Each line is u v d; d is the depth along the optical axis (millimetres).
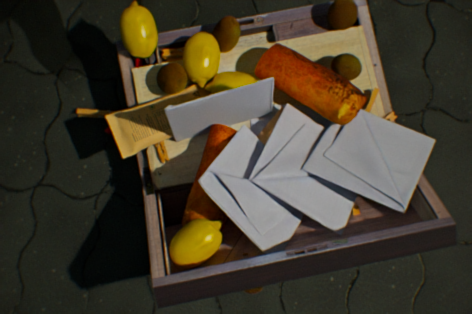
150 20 1279
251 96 1180
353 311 1306
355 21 1323
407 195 1180
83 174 1374
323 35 1335
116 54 1447
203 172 1215
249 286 1100
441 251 1340
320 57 1326
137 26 1265
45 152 1386
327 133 1248
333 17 1302
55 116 1407
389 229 1118
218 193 1133
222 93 1129
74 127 1401
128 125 1251
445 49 1460
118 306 1303
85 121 1405
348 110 1208
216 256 1185
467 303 1313
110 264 1325
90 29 1462
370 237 1109
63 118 1406
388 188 1178
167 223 1295
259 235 1147
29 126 1401
